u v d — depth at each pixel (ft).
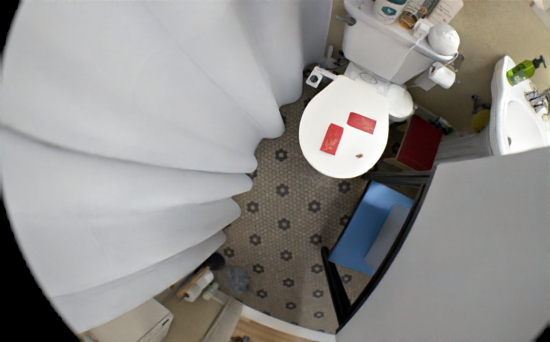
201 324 1.873
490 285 0.400
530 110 1.487
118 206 0.703
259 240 3.550
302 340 2.850
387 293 1.074
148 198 0.971
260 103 2.129
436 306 0.606
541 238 0.276
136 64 0.821
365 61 2.671
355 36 2.282
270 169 3.906
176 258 1.829
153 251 1.099
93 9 0.379
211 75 1.318
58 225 0.318
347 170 2.510
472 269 0.583
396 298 0.949
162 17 0.687
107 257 0.597
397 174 2.364
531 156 0.551
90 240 0.539
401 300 0.891
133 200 0.828
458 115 3.389
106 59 0.592
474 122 2.799
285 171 3.908
